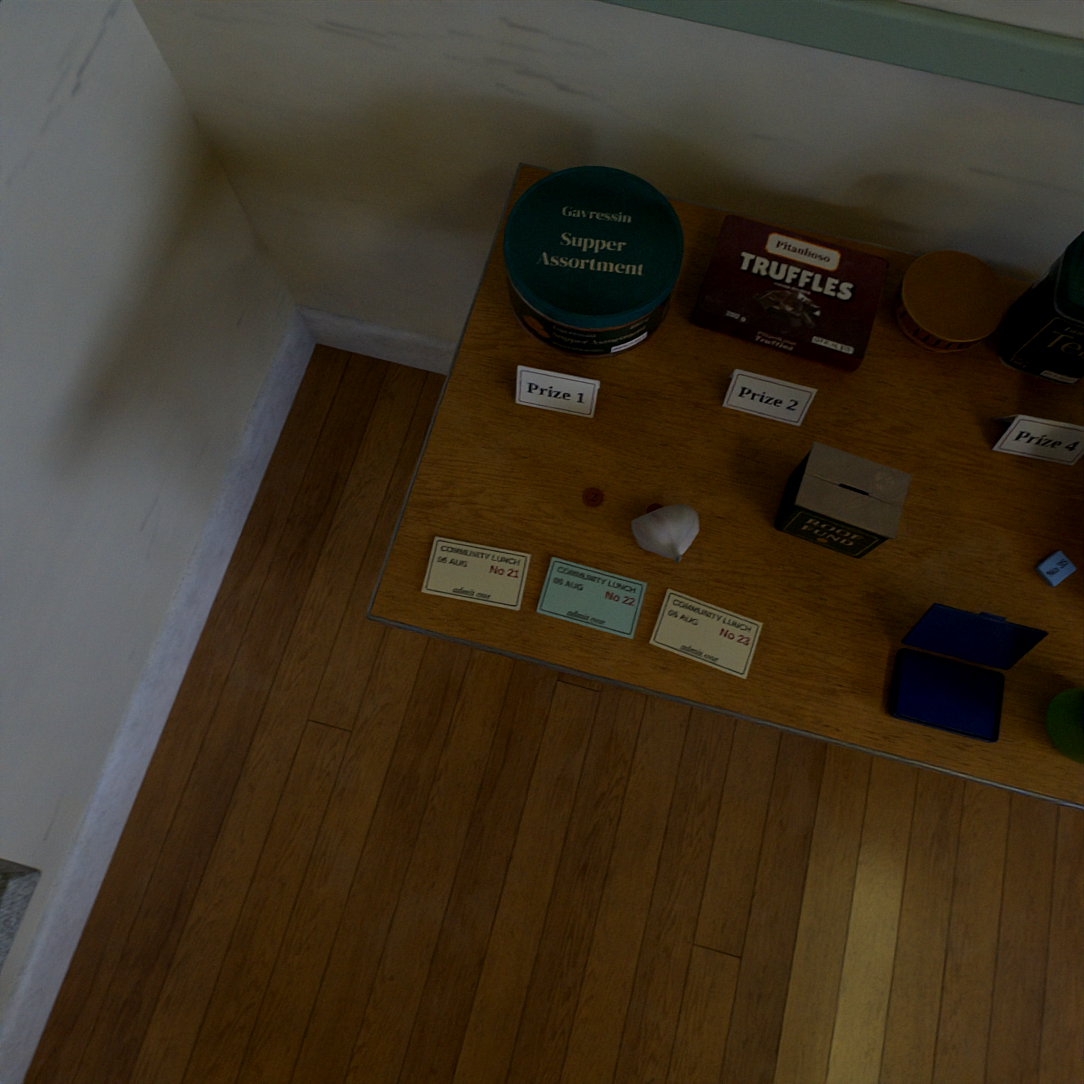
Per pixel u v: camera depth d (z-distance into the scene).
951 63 0.770
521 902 1.417
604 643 0.851
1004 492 0.908
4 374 0.937
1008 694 0.842
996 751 0.825
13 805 1.150
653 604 0.864
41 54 0.876
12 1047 1.272
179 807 1.453
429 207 1.215
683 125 0.946
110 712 1.336
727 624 0.856
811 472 0.815
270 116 1.117
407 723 1.502
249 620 1.554
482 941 1.398
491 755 1.488
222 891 1.414
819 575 0.876
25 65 0.859
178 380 1.287
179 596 1.445
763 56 0.835
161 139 1.102
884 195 0.966
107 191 1.026
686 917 1.414
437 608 0.859
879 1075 1.348
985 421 0.933
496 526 0.887
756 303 0.933
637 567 0.875
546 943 1.398
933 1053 1.359
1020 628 0.781
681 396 0.936
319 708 1.508
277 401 1.617
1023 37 0.733
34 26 0.858
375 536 1.607
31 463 1.015
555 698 1.520
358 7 0.908
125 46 0.994
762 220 1.008
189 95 1.119
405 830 1.448
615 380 0.941
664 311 0.940
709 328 0.956
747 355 0.953
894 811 1.471
